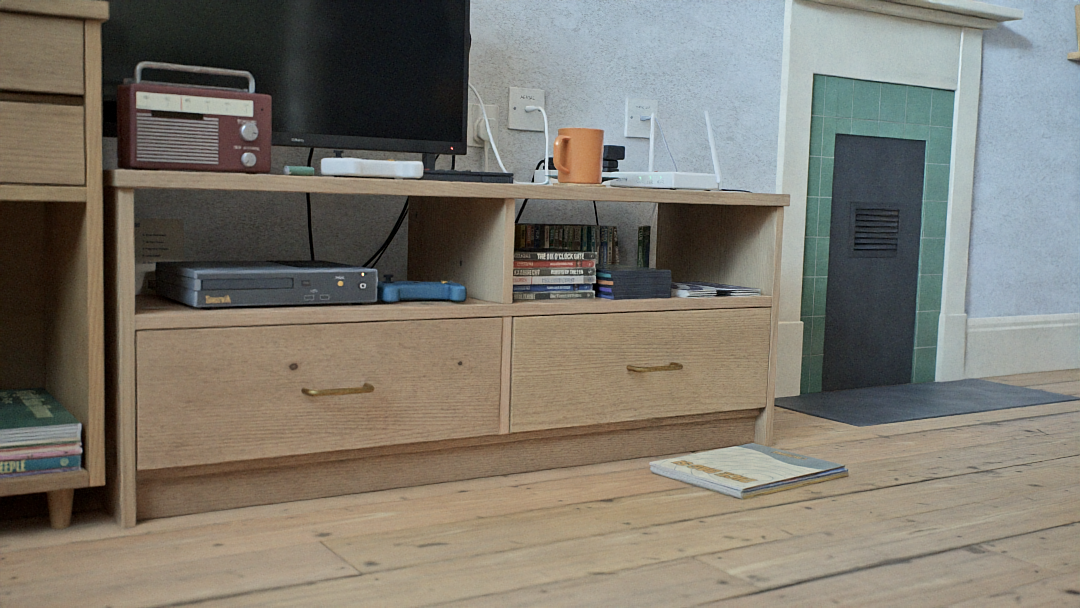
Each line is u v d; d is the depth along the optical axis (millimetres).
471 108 2254
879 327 2971
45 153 1465
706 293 2132
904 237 2989
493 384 1866
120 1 1729
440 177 1862
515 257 1920
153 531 1560
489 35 2269
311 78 1896
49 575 1374
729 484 1837
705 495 1840
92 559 1437
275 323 1654
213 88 1669
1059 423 2561
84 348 1543
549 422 1934
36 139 1457
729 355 2142
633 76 2471
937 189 3033
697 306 2087
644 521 1682
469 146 2270
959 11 2919
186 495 1639
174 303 1719
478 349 1844
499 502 1761
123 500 1562
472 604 1320
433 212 2070
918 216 3010
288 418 1679
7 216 1782
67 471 1537
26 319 1812
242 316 1626
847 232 2870
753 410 2217
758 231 2216
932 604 1366
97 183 1502
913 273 3022
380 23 1949
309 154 2025
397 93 1978
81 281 1548
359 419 1742
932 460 2146
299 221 2094
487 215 1899
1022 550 1595
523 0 2303
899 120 2926
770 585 1417
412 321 1775
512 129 2320
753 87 2661
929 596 1394
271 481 1706
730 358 2144
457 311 1816
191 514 1646
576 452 2008
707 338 2108
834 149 2809
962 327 3118
